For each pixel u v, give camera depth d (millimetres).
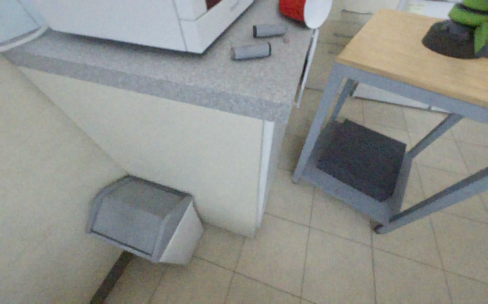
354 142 1077
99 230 637
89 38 396
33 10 419
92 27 351
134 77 318
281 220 1058
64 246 613
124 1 293
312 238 1000
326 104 687
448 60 544
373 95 1656
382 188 901
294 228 1032
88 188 643
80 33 371
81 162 600
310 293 858
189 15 278
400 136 1438
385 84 534
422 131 1469
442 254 951
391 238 998
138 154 582
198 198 740
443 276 895
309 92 1783
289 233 1016
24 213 493
